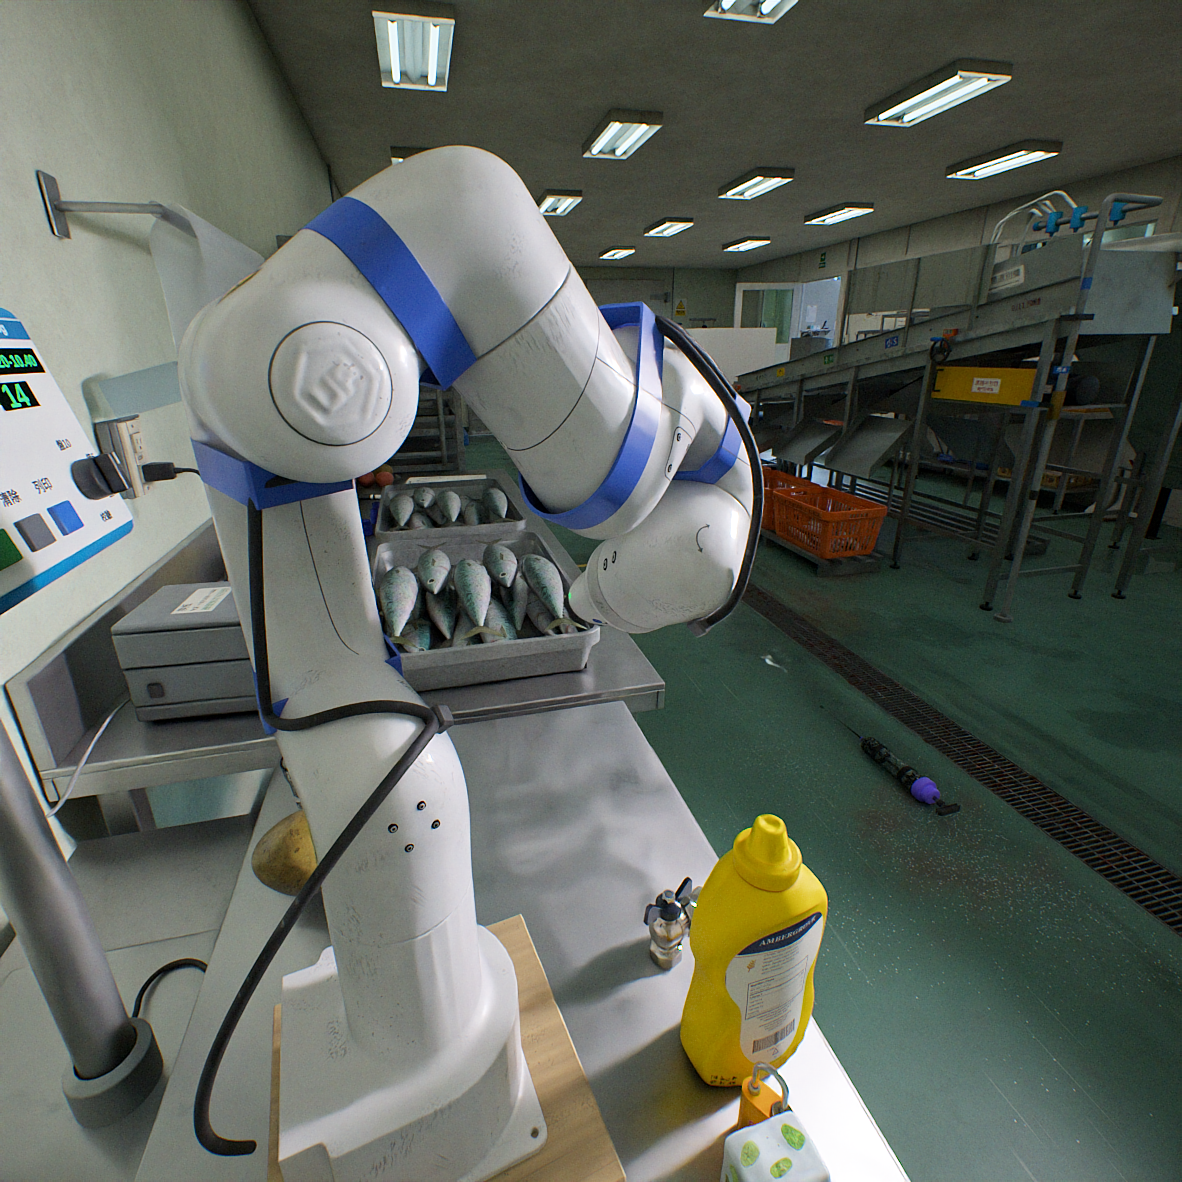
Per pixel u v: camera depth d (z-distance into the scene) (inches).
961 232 239.37
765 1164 11.95
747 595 134.37
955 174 177.27
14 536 13.45
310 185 134.30
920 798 72.38
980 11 94.38
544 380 10.61
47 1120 18.73
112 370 39.47
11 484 13.88
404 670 33.44
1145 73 117.13
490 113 132.24
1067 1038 47.90
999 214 223.40
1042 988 51.63
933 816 70.58
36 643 29.59
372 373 8.70
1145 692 94.78
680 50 105.41
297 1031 14.22
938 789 74.84
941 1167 40.52
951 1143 41.73
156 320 46.97
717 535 14.32
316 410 8.40
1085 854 65.28
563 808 25.73
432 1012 13.00
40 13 35.14
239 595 13.86
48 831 16.42
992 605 126.97
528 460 12.02
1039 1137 41.97
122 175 43.57
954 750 82.28
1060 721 87.86
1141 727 86.23
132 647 30.39
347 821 10.98
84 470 16.19
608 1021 17.57
